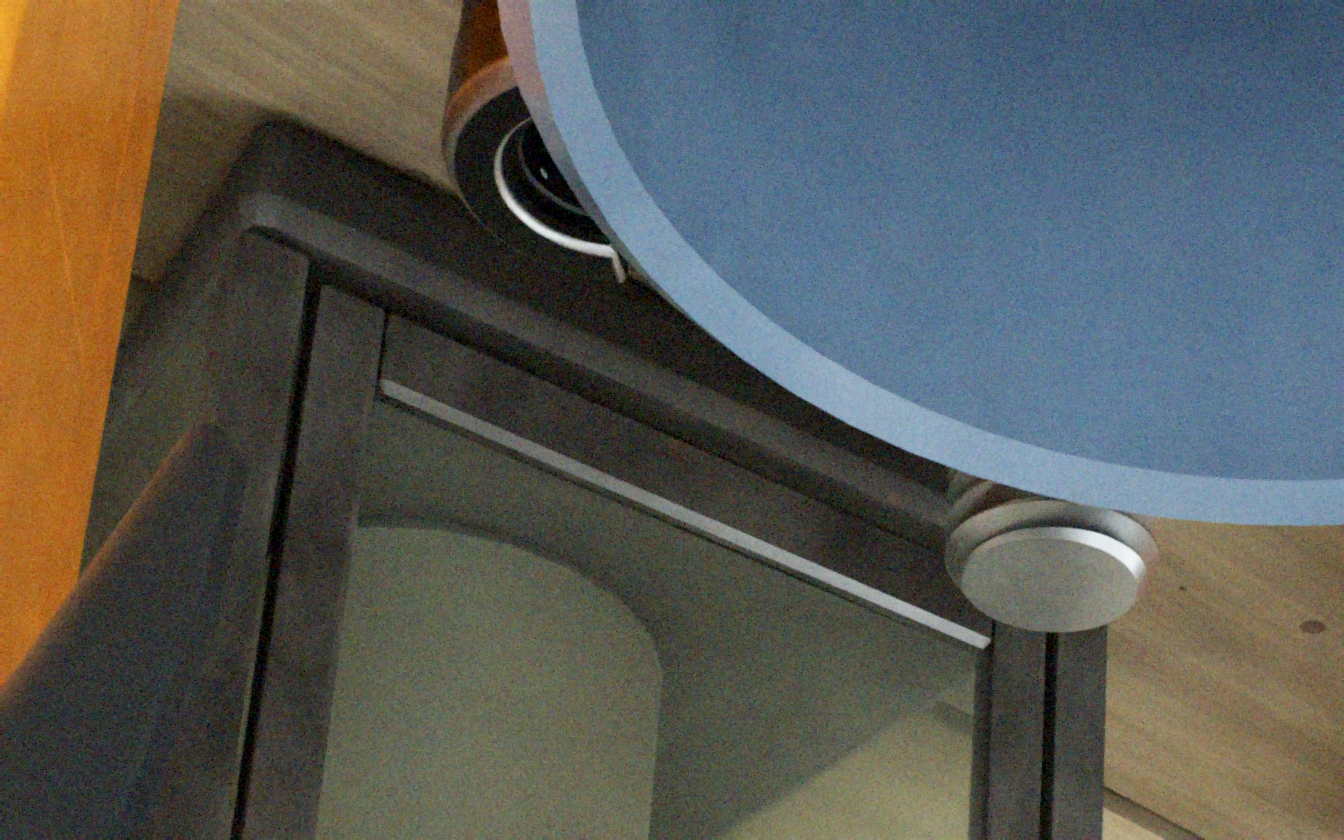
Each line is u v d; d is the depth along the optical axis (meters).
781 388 0.345
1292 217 0.163
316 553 0.305
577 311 0.333
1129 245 0.163
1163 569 0.386
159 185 0.337
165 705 0.104
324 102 0.318
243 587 0.299
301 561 0.303
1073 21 0.168
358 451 0.311
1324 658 0.402
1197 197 0.165
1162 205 0.164
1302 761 0.432
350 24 0.306
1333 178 0.164
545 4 0.128
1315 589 0.385
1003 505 0.235
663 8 0.145
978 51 0.165
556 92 0.133
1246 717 0.421
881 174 0.159
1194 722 0.425
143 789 0.099
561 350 0.331
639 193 0.141
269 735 0.295
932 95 0.163
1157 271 0.163
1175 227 0.164
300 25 0.307
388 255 0.321
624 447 0.330
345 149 0.326
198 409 0.310
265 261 0.312
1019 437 0.157
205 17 0.308
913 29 0.163
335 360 0.313
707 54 0.149
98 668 0.101
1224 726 0.425
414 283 0.323
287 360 0.310
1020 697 0.351
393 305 0.324
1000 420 0.157
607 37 0.137
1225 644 0.402
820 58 0.158
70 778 0.095
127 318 0.364
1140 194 0.165
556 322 0.331
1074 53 0.167
